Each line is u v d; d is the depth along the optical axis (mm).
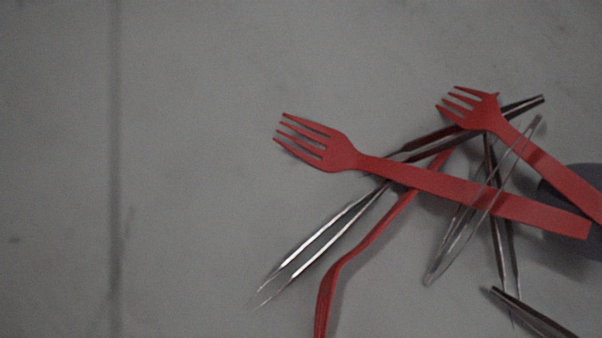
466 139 746
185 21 780
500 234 757
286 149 765
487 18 786
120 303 743
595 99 777
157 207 755
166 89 770
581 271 754
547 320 736
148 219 753
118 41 777
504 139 725
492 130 727
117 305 743
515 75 778
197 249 750
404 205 742
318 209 758
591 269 755
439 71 778
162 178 759
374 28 782
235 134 766
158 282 746
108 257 749
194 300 744
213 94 771
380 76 776
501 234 757
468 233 757
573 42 784
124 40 776
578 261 755
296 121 758
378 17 784
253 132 766
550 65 780
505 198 722
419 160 752
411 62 778
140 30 778
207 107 769
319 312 735
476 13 786
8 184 755
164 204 756
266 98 771
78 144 762
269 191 759
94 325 739
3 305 740
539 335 745
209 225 754
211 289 746
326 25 782
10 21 777
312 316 744
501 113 746
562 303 750
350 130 768
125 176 758
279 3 784
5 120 764
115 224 753
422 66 778
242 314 743
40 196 755
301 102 771
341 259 735
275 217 756
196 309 743
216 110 769
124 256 748
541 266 754
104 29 777
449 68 778
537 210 715
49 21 777
